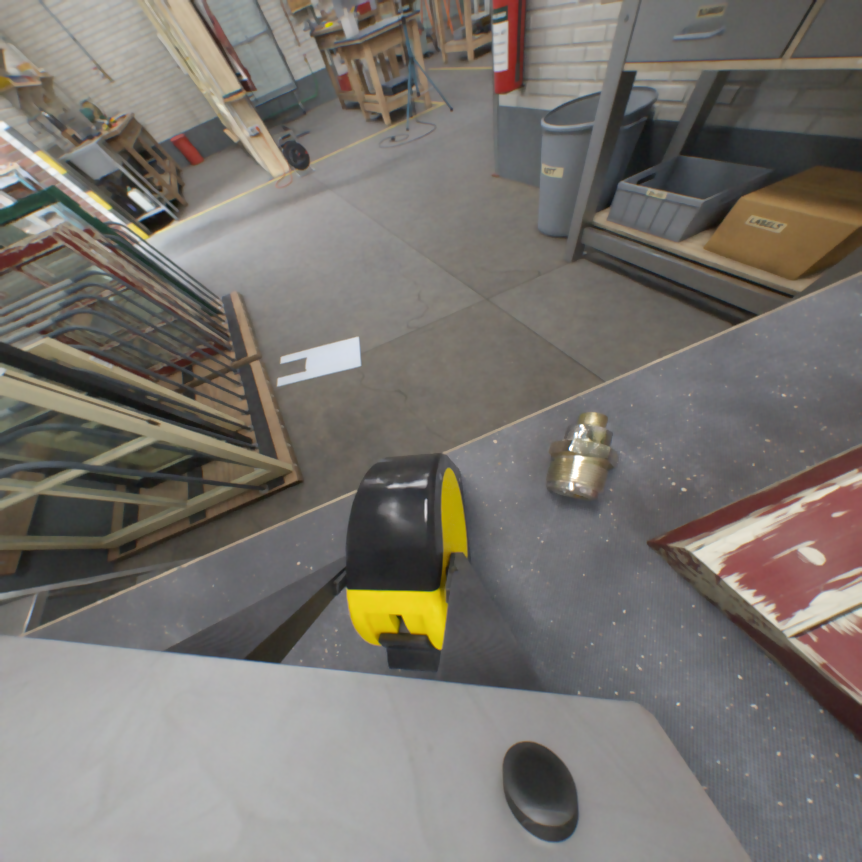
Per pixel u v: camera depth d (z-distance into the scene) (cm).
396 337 158.1
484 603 8.2
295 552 21.5
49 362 78.5
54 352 85.6
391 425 128.3
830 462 15.7
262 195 353.4
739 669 13.4
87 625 22.5
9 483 75.9
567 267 154.4
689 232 112.7
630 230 126.1
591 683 14.4
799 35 61.6
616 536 17.3
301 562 21.0
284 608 8.1
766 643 12.7
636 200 118.2
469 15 415.1
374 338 162.1
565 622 15.8
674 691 13.6
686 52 75.8
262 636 6.8
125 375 100.0
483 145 268.9
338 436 132.2
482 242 186.0
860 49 57.1
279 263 242.1
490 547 18.6
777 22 62.5
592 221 136.4
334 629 18.3
